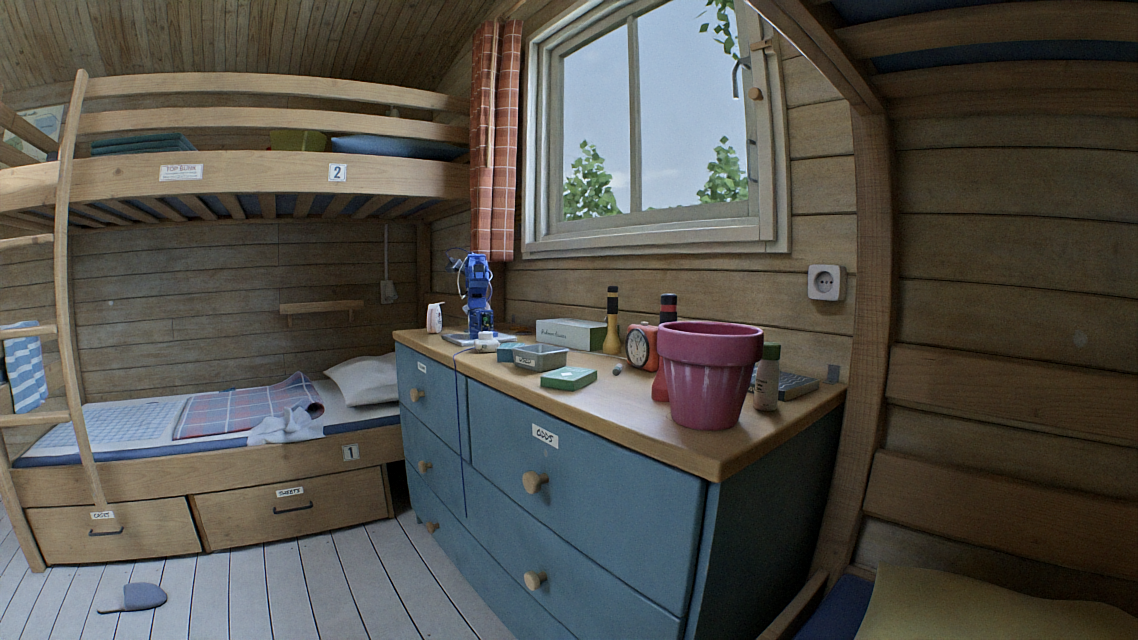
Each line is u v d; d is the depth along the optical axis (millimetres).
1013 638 242
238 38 1383
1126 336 298
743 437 495
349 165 1292
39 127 891
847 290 714
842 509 659
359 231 2161
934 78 422
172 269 1551
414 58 1971
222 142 1622
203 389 1698
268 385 1923
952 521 505
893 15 337
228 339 1773
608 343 1039
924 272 593
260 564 1100
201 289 1661
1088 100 273
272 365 1932
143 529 898
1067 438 385
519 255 1619
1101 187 312
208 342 1706
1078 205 353
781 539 612
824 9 422
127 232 1366
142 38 1059
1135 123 228
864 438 631
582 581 643
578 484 630
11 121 520
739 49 857
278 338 1943
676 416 549
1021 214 442
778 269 828
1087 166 326
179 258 1569
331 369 1922
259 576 1040
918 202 586
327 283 2084
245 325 1826
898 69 456
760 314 870
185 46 1257
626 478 546
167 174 911
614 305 1032
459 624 1008
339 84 1218
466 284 1307
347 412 1553
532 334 1369
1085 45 202
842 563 651
